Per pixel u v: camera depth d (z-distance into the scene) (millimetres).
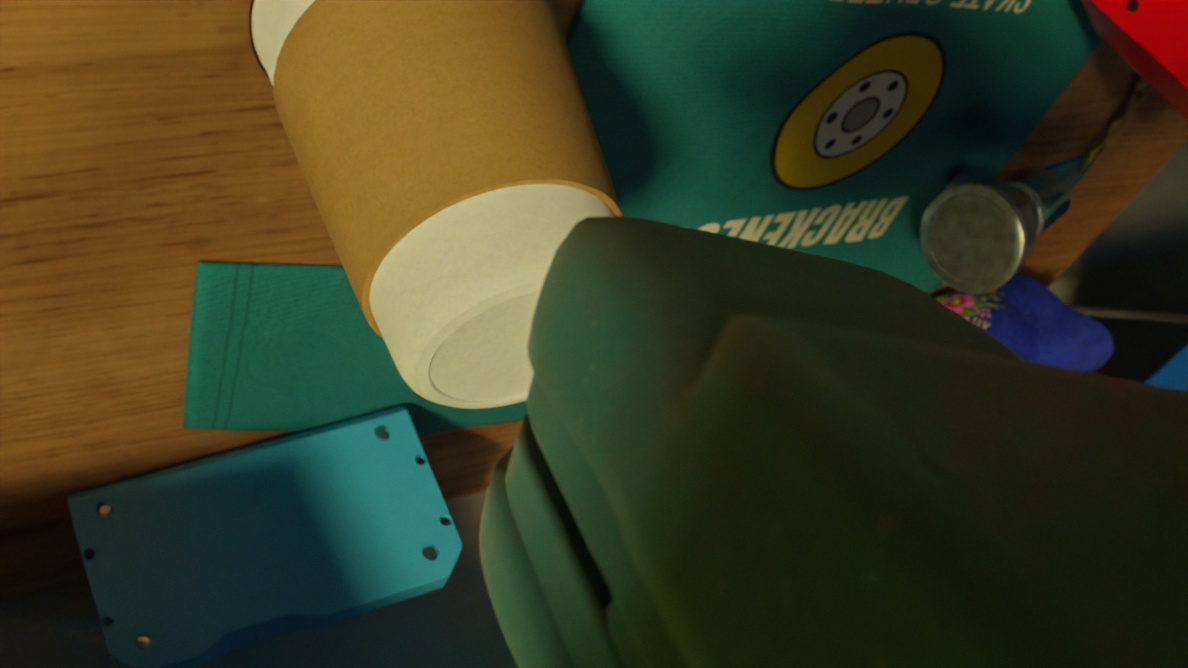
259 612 337
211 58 229
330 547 357
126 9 205
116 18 206
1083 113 498
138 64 219
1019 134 474
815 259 64
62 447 320
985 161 477
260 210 279
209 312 298
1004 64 408
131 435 334
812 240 459
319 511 363
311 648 433
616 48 293
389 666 443
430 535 371
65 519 355
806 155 390
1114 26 351
